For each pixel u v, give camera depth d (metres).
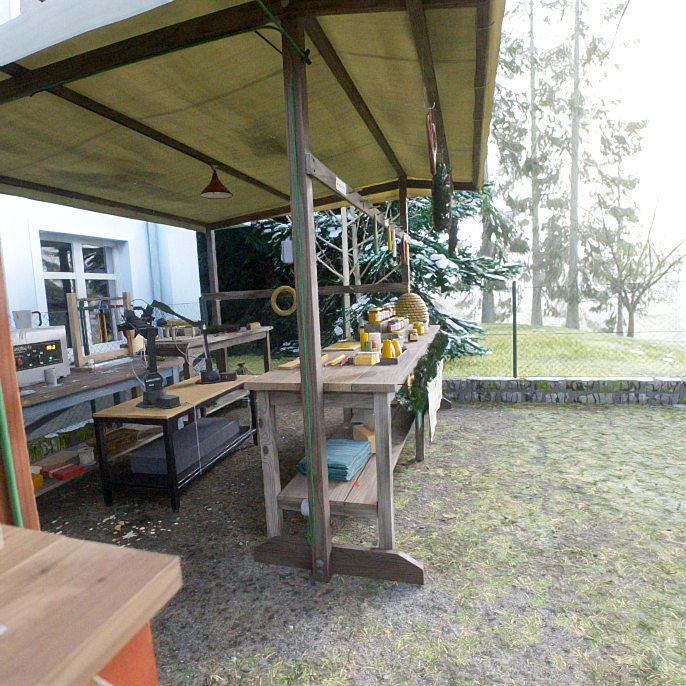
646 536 1.893
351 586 1.690
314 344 1.604
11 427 0.528
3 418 0.509
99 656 0.317
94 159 2.580
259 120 2.460
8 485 0.516
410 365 2.041
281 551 1.833
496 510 2.214
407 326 3.346
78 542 0.440
